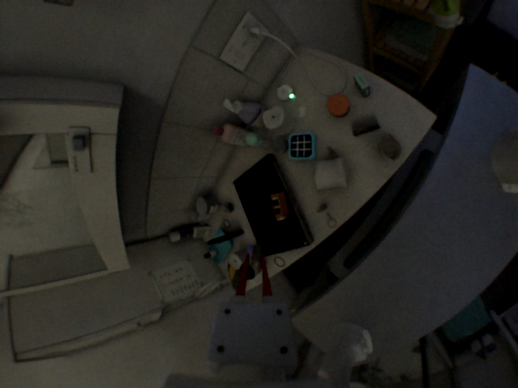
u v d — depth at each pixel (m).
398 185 0.722
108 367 0.301
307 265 1.331
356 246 0.918
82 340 0.198
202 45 0.252
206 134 0.468
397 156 0.262
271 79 0.439
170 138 0.395
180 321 0.742
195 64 0.281
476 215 0.171
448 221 0.233
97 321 0.280
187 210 0.705
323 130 0.380
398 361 0.595
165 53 0.226
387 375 0.616
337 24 0.351
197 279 0.654
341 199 0.369
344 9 0.297
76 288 0.300
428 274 0.263
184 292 0.573
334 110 0.323
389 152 0.279
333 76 0.333
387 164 0.286
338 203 0.375
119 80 0.206
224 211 0.679
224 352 0.083
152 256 0.608
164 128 0.360
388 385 0.516
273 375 0.063
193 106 0.367
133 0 0.103
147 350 0.499
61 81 0.106
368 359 0.346
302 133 0.398
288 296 1.315
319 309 0.510
